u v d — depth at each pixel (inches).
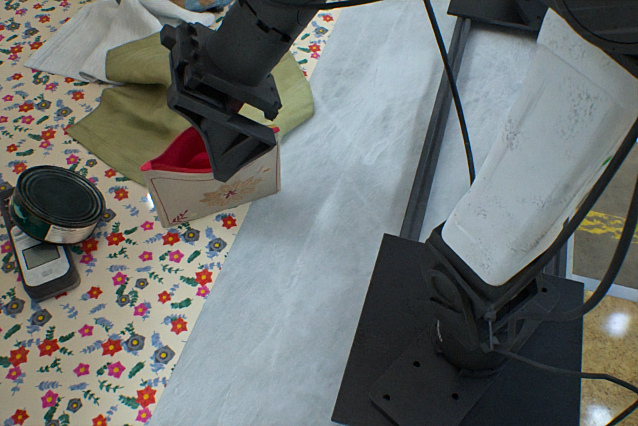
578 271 64.95
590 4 8.99
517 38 33.19
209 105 18.70
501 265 15.08
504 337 18.22
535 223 13.68
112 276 23.55
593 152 11.47
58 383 20.91
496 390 19.98
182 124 27.26
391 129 28.75
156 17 31.88
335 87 30.50
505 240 14.67
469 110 29.63
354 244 24.69
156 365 21.37
